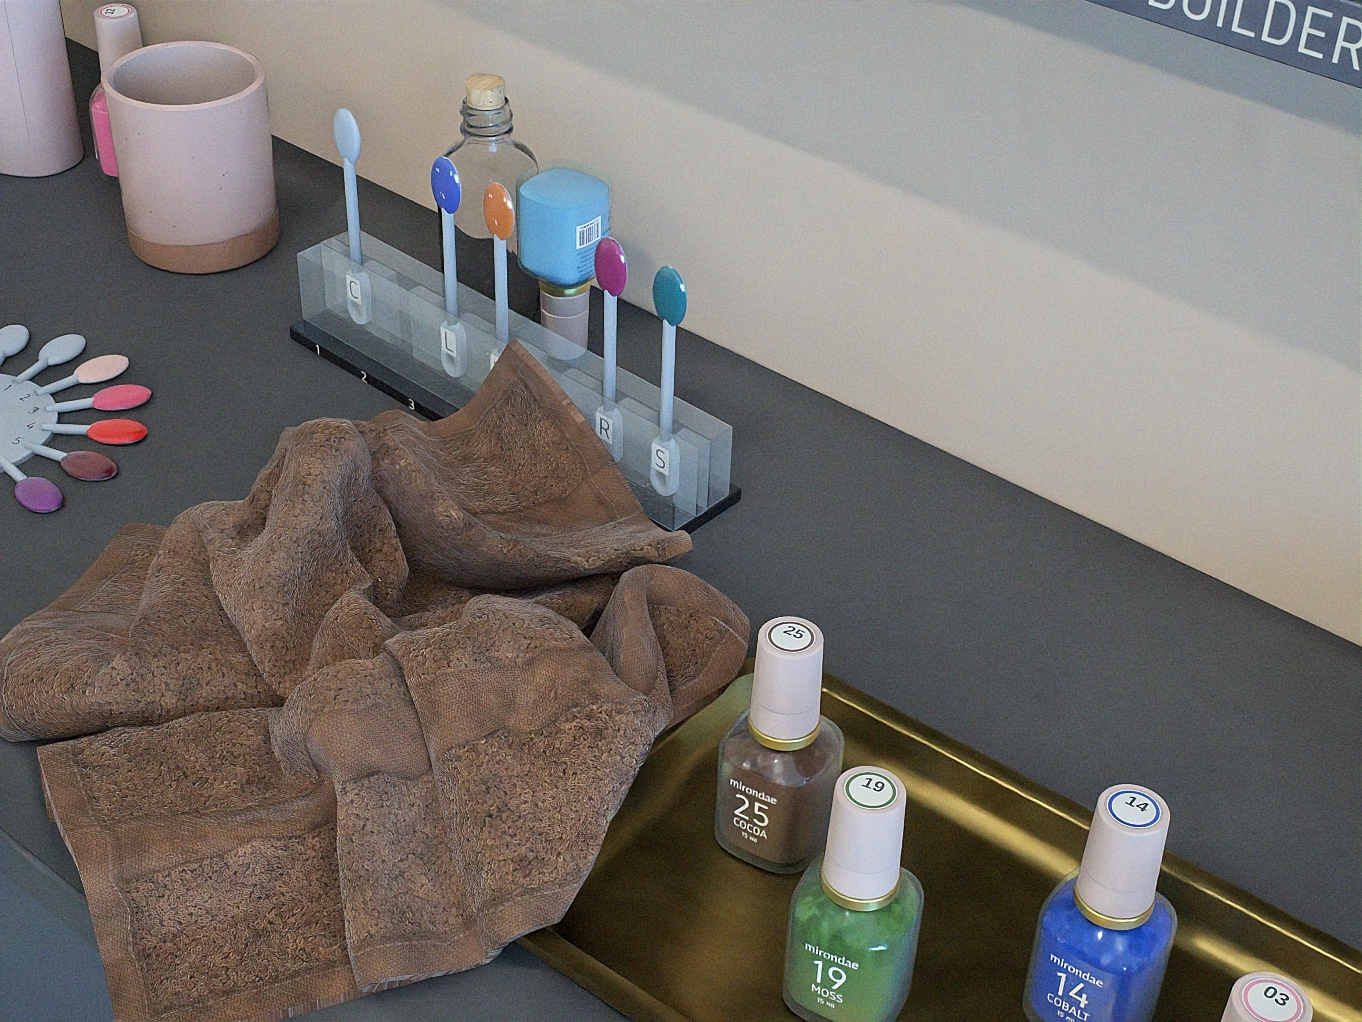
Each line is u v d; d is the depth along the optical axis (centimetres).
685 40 75.2
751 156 75.7
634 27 76.6
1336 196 60.9
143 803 57.0
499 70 82.6
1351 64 48.2
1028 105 66.6
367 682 56.4
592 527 69.9
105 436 73.9
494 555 63.4
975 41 66.8
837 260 75.2
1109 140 65.2
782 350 79.2
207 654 60.8
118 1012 53.4
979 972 55.1
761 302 78.8
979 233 70.3
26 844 58.4
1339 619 67.8
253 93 80.9
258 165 82.7
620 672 59.1
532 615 58.4
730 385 78.5
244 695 60.7
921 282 73.0
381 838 54.8
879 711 61.0
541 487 71.4
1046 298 69.7
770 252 77.3
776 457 74.8
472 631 57.0
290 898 56.2
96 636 62.6
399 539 65.9
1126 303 67.6
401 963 53.2
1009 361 72.0
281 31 90.9
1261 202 62.6
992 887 57.6
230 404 76.5
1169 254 65.6
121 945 54.8
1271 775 62.2
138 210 82.7
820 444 75.5
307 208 88.7
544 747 56.1
